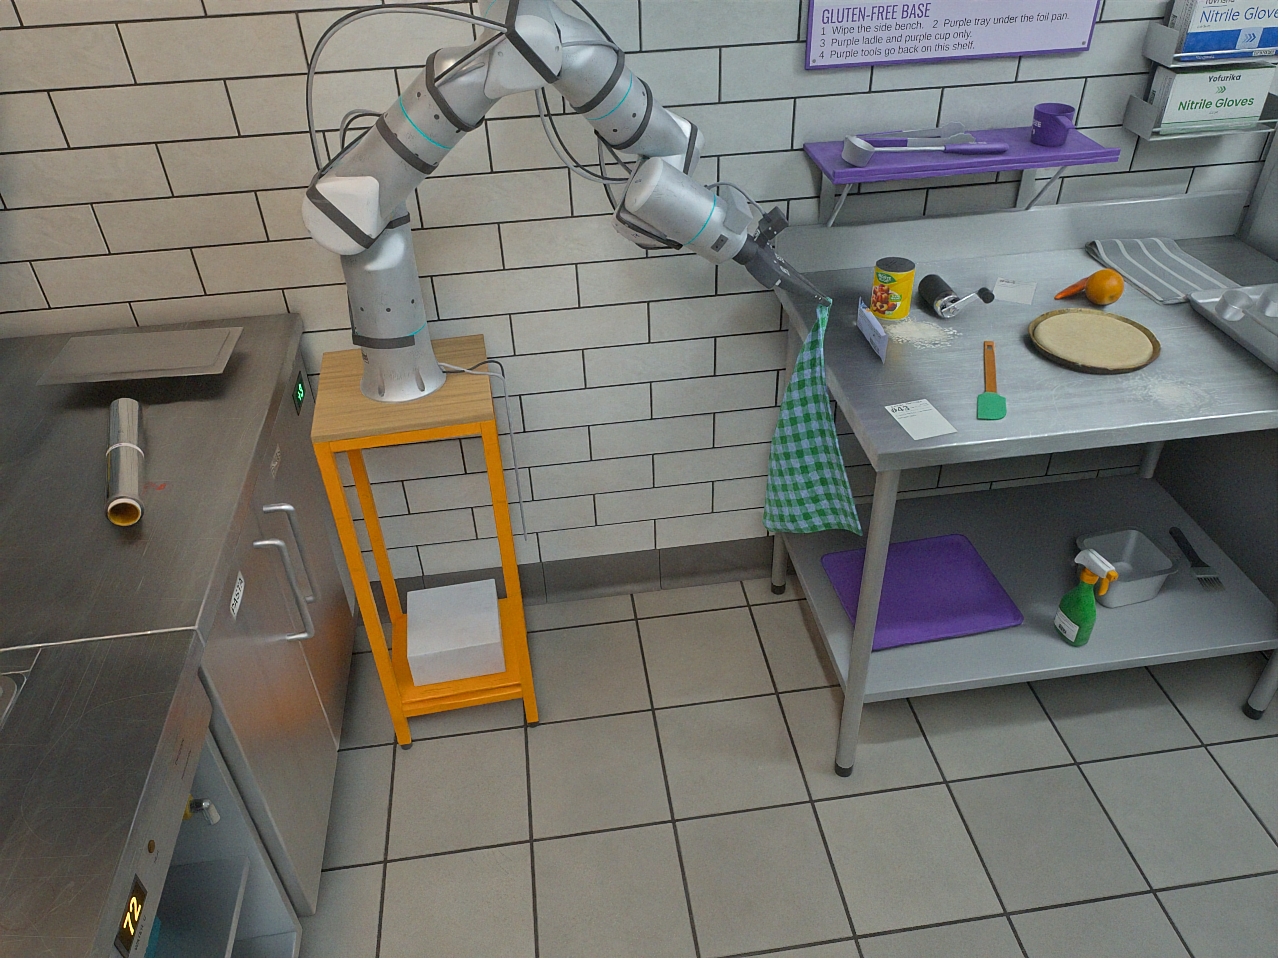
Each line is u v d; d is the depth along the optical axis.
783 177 1.981
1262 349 1.713
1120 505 2.416
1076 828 1.989
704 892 1.900
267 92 1.750
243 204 1.862
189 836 1.483
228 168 1.818
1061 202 2.102
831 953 1.797
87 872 0.988
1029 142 1.900
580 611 2.537
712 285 2.104
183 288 1.943
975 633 2.082
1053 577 2.215
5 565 1.378
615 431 2.296
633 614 2.523
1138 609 2.126
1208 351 1.761
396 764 2.164
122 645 1.245
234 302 1.975
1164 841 1.960
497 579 2.520
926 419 1.608
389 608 2.301
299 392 1.989
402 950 1.824
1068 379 1.698
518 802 2.077
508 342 2.116
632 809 2.055
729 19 1.786
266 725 1.548
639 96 1.530
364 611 1.928
